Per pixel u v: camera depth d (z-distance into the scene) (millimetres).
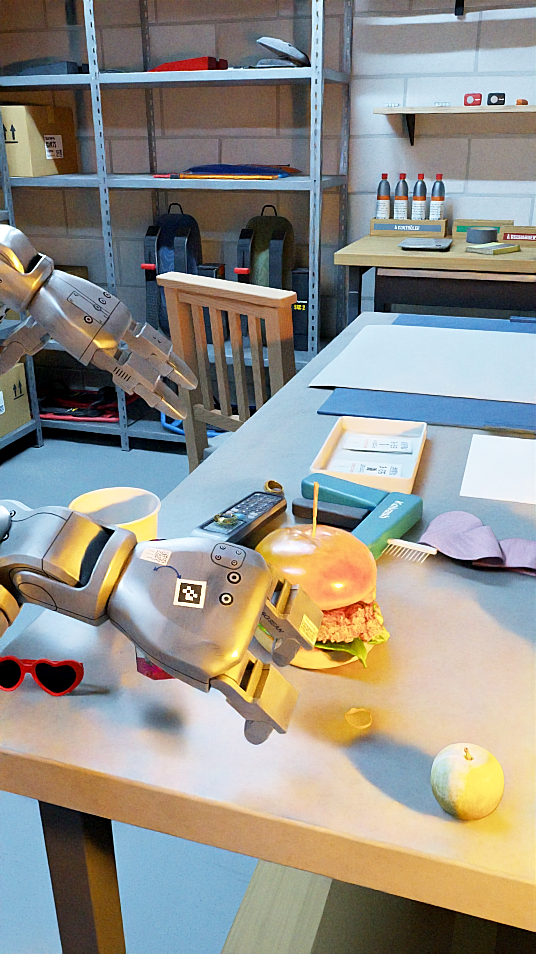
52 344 3467
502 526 858
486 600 724
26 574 464
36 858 1565
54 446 3612
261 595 474
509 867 462
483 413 1183
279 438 1107
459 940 943
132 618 456
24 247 730
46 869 1541
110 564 461
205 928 1425
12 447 3604
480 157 3085
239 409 2086
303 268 3229
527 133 3004
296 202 3363
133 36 3313
